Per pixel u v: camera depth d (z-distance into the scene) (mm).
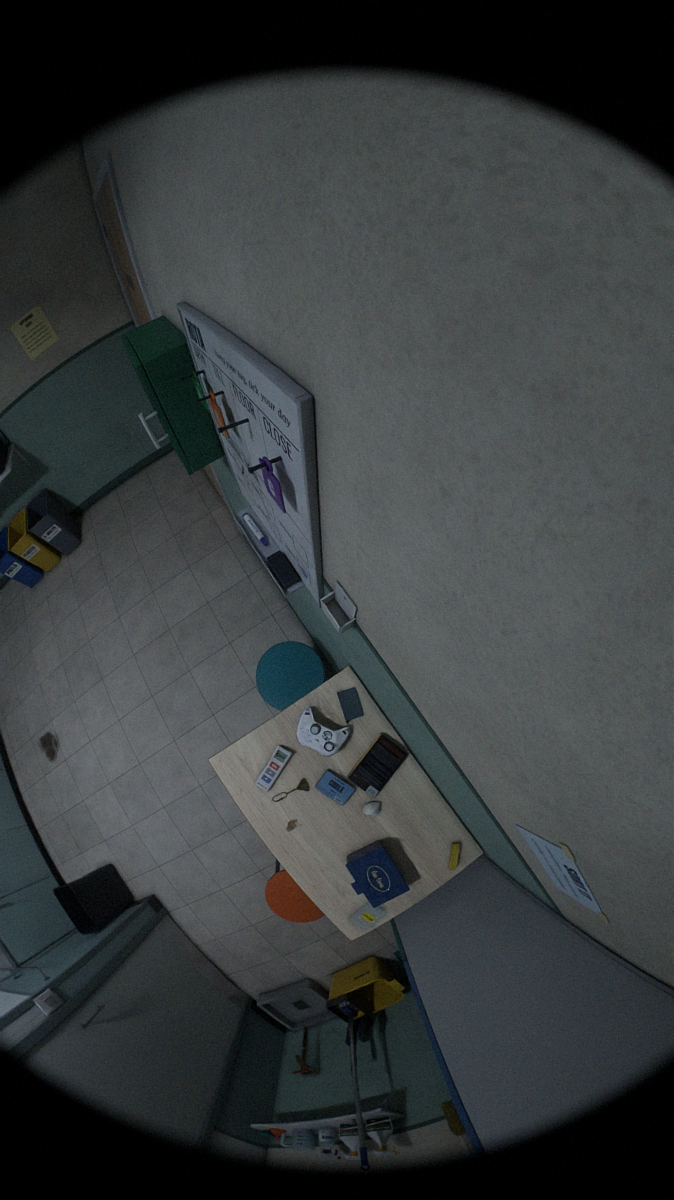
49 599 1824
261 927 1320
